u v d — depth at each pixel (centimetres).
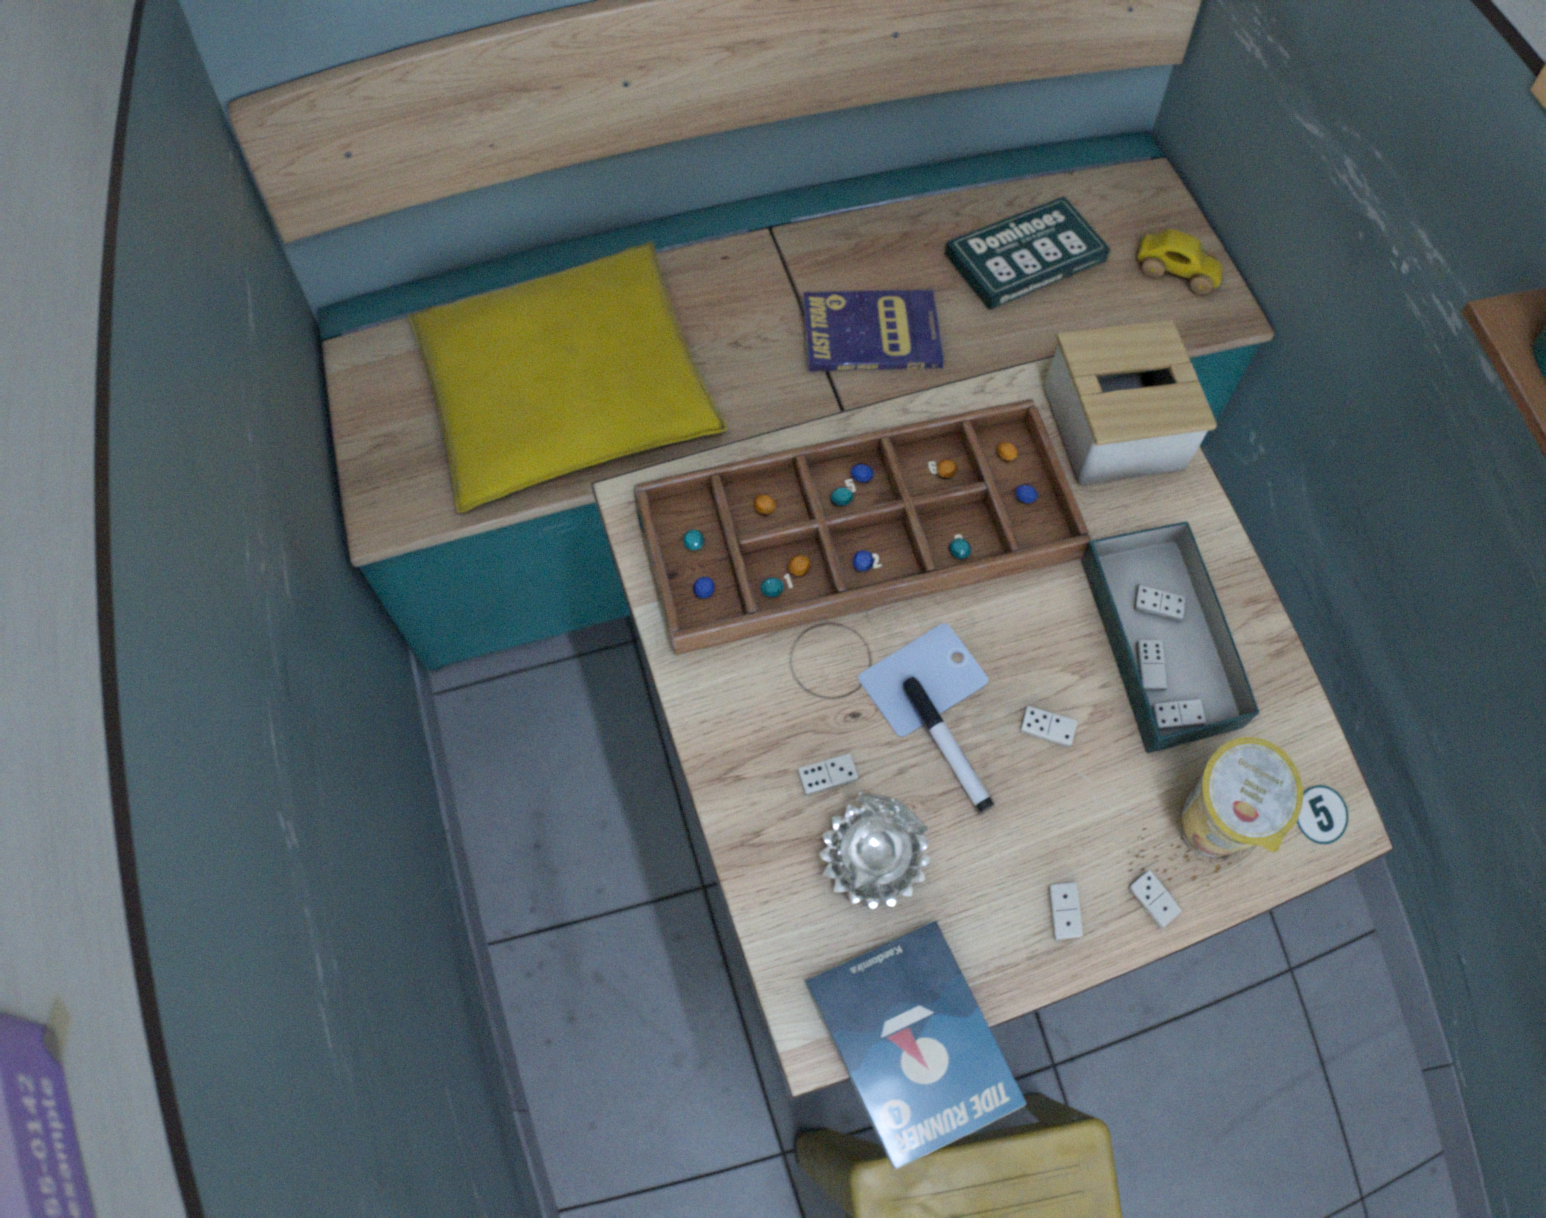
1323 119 134.1
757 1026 166.1
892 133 165.3
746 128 157.1
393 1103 99.5
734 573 113.7
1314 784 106.1
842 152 166.4
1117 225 168.1
